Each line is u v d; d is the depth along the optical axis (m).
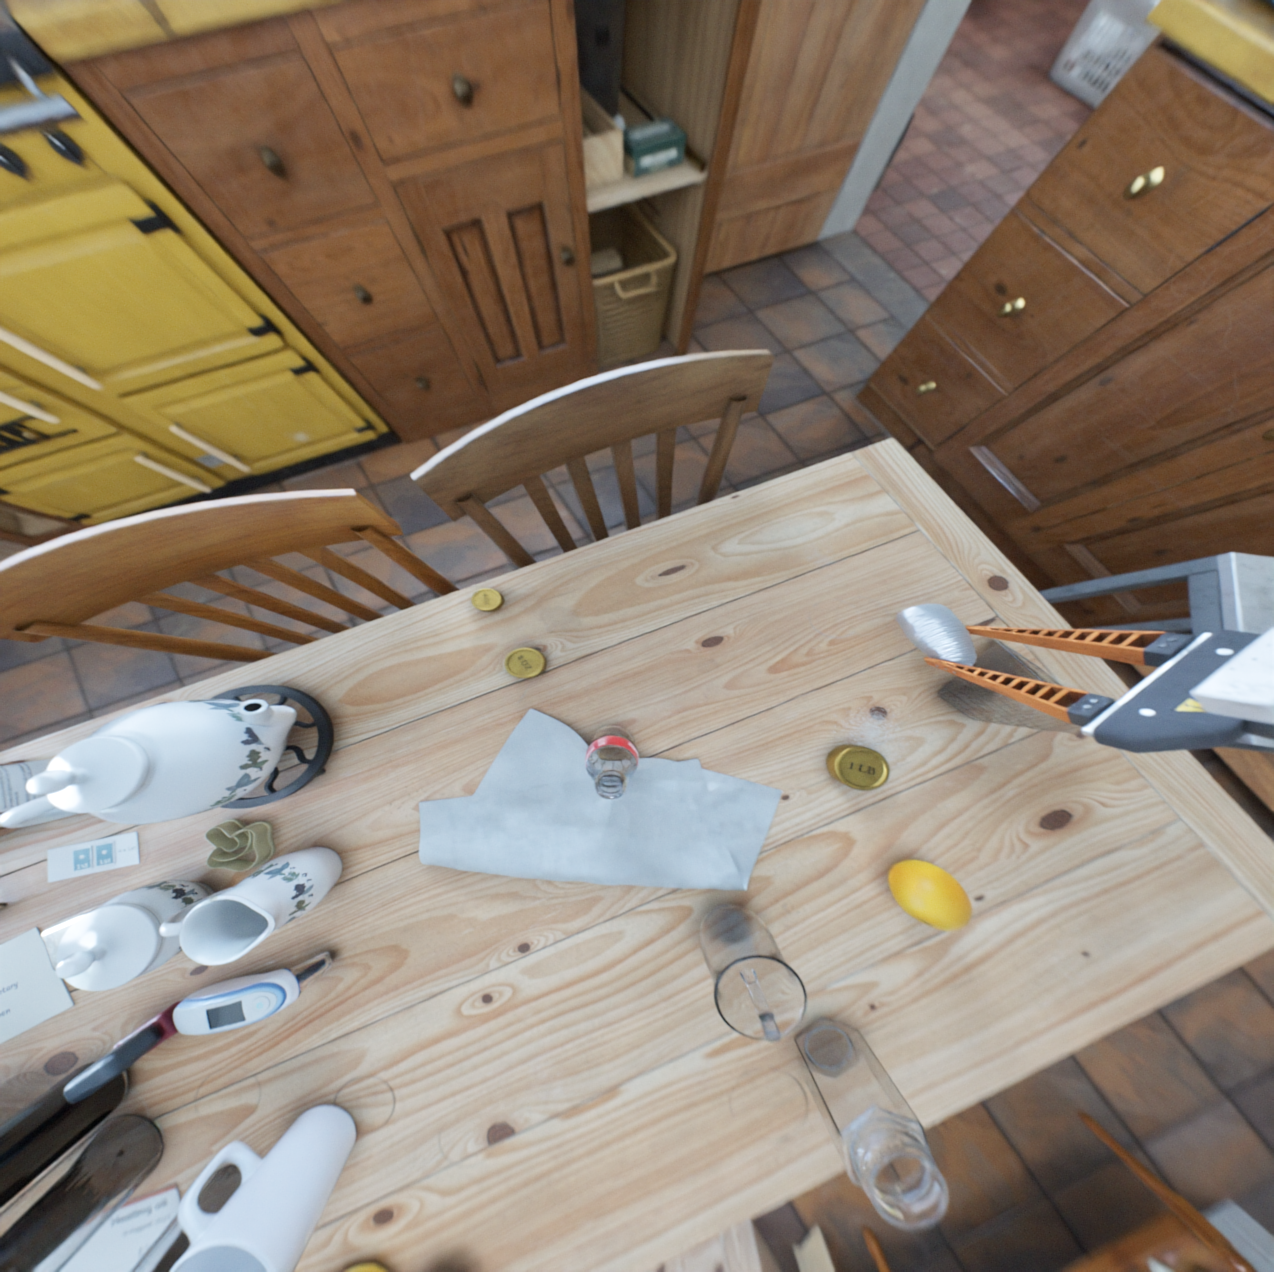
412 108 0.658
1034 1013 0.366
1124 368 0.821
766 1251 0.880
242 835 0.392
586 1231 0.331
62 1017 0.364
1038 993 0.370
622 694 0.431
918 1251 0.897
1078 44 1.759
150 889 0.349
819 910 0.385
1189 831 0.401
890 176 1.657
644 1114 0.349
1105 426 0.893
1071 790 0.410
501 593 0.456
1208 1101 0.959
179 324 0.778
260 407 0.997
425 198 0.771
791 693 0.431
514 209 0.841
